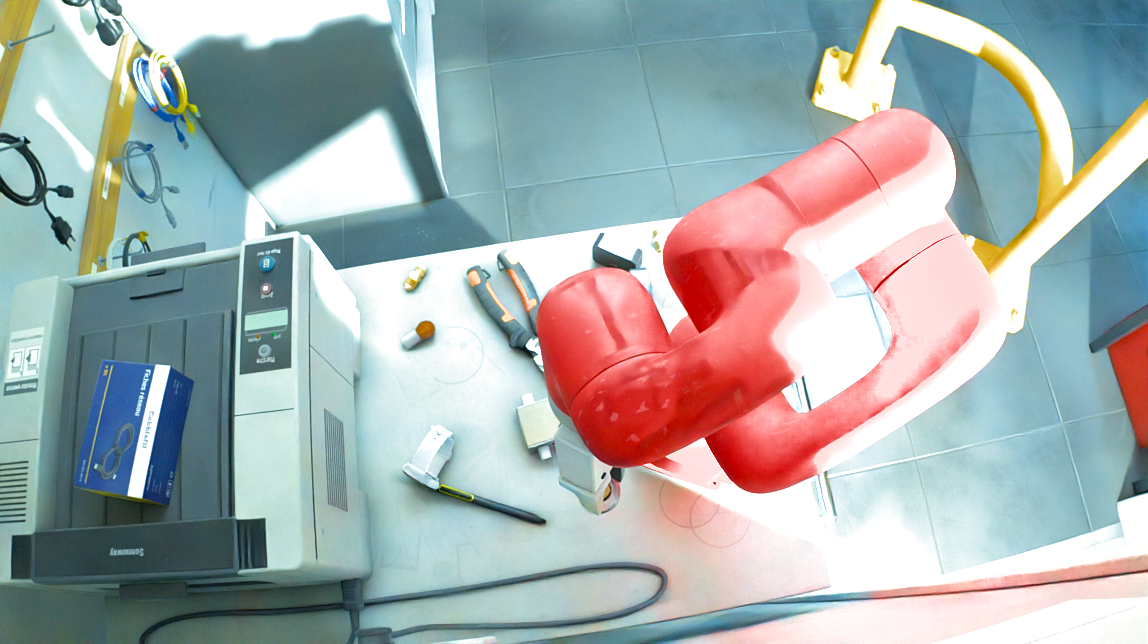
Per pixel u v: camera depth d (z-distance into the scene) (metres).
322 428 0.731
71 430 0.688
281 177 1.770
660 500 0.857
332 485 0.732
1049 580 0.454
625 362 0.423
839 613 0.712
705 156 2.031
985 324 0.472
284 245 0.729
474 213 1.978
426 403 0.903
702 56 2.162
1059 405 1.757
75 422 0.689
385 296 0.954
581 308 0.439
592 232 0.982
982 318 0.472
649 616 0.810
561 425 0.533
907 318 0.499
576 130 2.068
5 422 0.665
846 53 2.126
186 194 1.439
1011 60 1.679
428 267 0.968
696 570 0.827
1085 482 1.682
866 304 1.867
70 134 1.019
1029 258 1.637
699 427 0.427
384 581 0.827
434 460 0.869
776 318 0.404
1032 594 0.429
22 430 0.662
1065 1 2.284
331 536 0.704
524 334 0.911
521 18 2.229
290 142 1.650
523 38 2.198
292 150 1.680
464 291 0.955
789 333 0.405
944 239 0.489
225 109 1.495
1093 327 1.833
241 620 0.808
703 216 0.449
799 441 0.563
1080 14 2.262
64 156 1.000
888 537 1.656
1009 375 1.790
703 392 0.406
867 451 1.731
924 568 1.626
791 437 0.571
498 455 0.879
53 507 0.663
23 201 0.817
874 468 1.716
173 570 0.613
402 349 0.928
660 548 0.837
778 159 2.026
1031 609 0.363
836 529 1.667
